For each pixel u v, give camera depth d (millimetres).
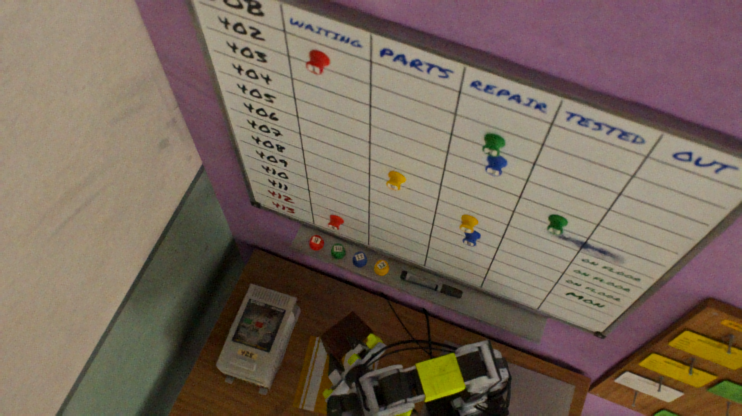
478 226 1289
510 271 1406
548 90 888
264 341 1674
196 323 1890
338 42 972
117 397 1572
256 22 1003
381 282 1542
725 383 1453
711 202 966
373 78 1014
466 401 1538
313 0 926
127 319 1479
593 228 1143
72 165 1098
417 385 1346
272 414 1718
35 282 1115
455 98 981
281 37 1012
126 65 1142
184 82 1269
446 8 857
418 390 1342
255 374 1643
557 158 1013
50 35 946
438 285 1531
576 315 1470
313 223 1579
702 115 851
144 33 1159
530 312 1534
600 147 954
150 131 1291
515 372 1781
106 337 1417
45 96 980
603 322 1449
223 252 1894
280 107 1186
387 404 1331
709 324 1267
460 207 1252
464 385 1350
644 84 842
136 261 1424
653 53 795
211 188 1659
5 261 1025
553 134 968
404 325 1821
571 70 869
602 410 2022
